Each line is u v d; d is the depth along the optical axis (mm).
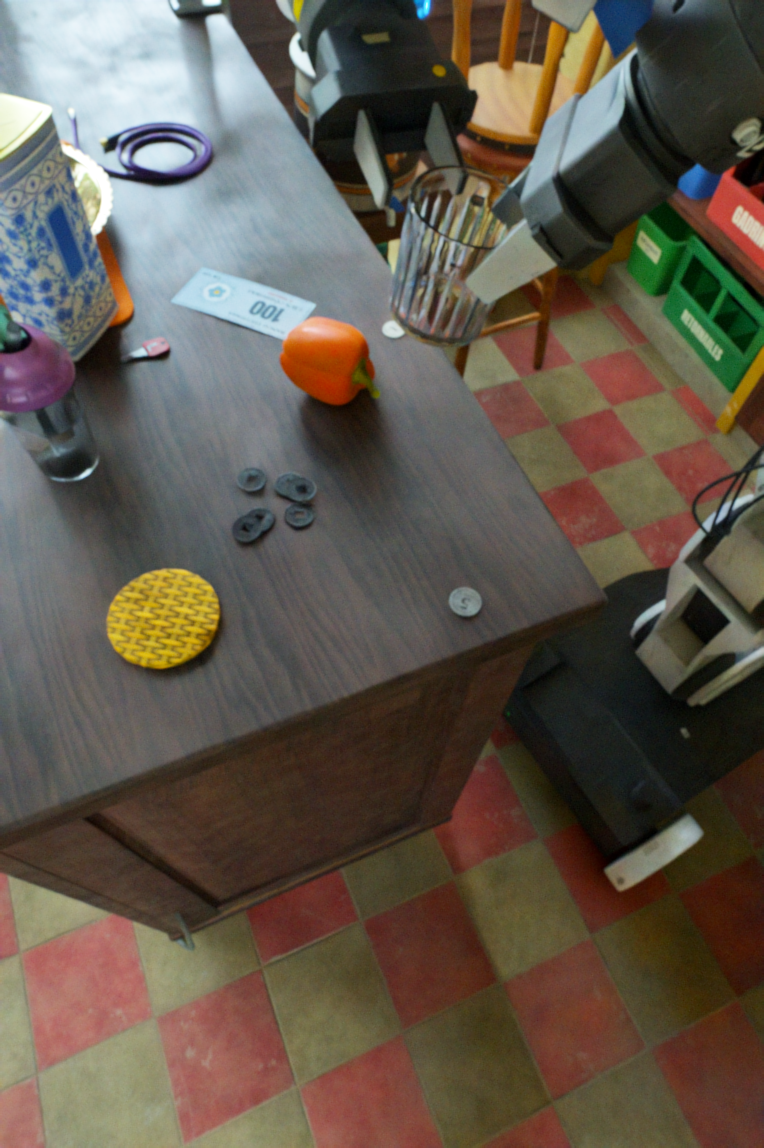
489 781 1554
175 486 673
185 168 924
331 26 511
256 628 603
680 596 1213
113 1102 1243
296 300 812
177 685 574
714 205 1929
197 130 970
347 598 622
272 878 1270
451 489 688
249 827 897
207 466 687
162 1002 1318
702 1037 1334
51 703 561
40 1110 1234
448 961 1375
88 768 537
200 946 1366
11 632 590
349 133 530
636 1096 1284
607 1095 1282
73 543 636
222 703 568
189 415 719
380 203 515
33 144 602
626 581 1628
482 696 824
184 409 723
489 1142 1240
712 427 2116
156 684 574
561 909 1432
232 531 648
